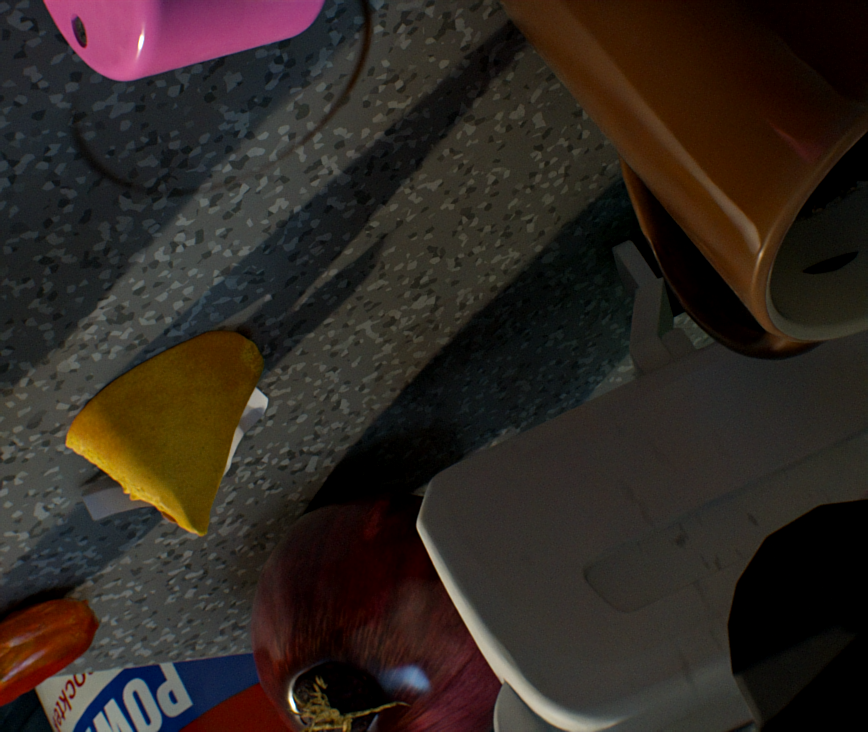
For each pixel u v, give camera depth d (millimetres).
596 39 313
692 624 353
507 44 369
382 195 385
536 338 468
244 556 470
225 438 383
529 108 390
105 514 398
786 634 81
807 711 79
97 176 333
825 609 80
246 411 403
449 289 427
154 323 375
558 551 371
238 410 387
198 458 379
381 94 359
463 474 389
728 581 357
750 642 82
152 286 366
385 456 471
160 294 369
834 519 82
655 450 381
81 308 359
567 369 490
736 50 288
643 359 407
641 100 306
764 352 353
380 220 391
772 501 369
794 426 377
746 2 288
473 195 403
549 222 429
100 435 382
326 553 440
